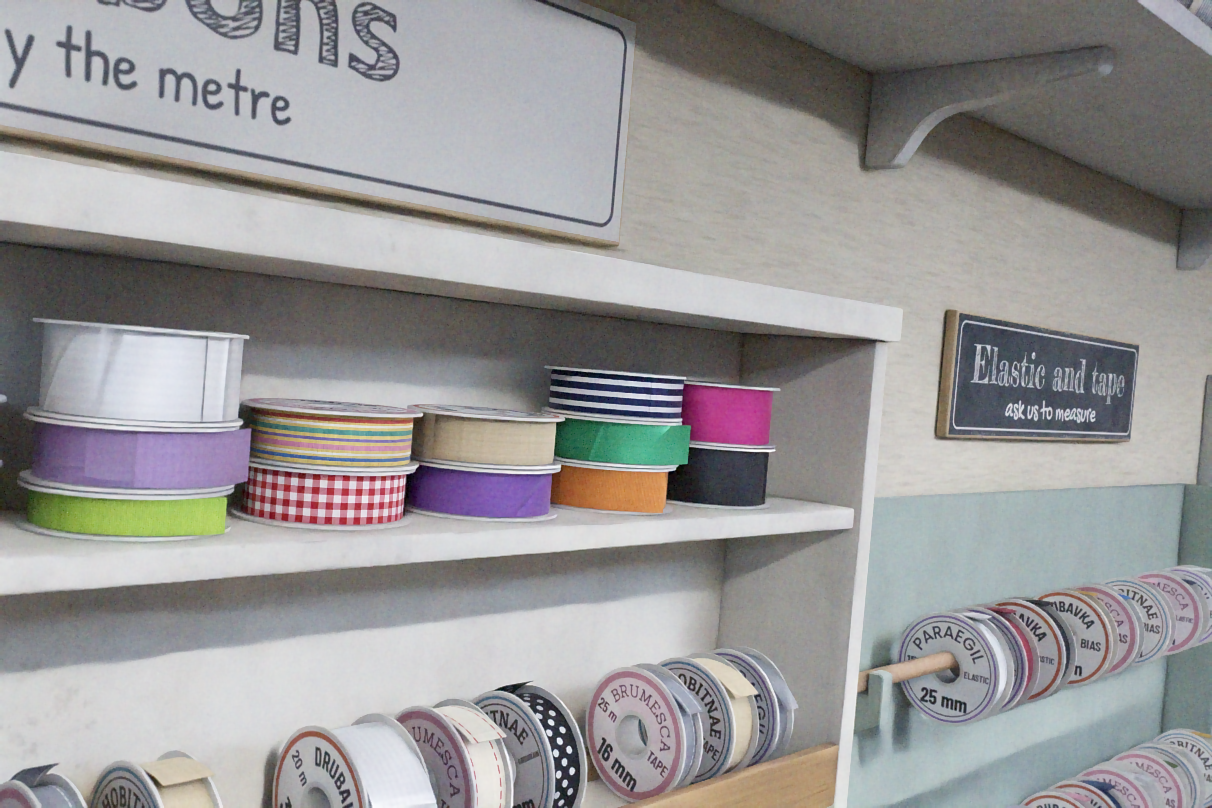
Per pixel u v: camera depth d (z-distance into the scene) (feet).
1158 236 5.321
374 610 2.366
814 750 2.833
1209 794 5.223
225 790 2.161
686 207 3.004
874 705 3.203
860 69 3.515
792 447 3.025
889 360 3.763
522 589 2.650
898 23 3.036
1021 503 4.443
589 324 2.734
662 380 2.440
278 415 1.917
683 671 2.798
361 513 1.938
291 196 2.204
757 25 3.150
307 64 2.153
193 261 1.916
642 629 2.953
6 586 1.486
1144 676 5.531
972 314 4.036
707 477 2.650
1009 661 3.566
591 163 2.686
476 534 2.032
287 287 2.169
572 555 2.755
